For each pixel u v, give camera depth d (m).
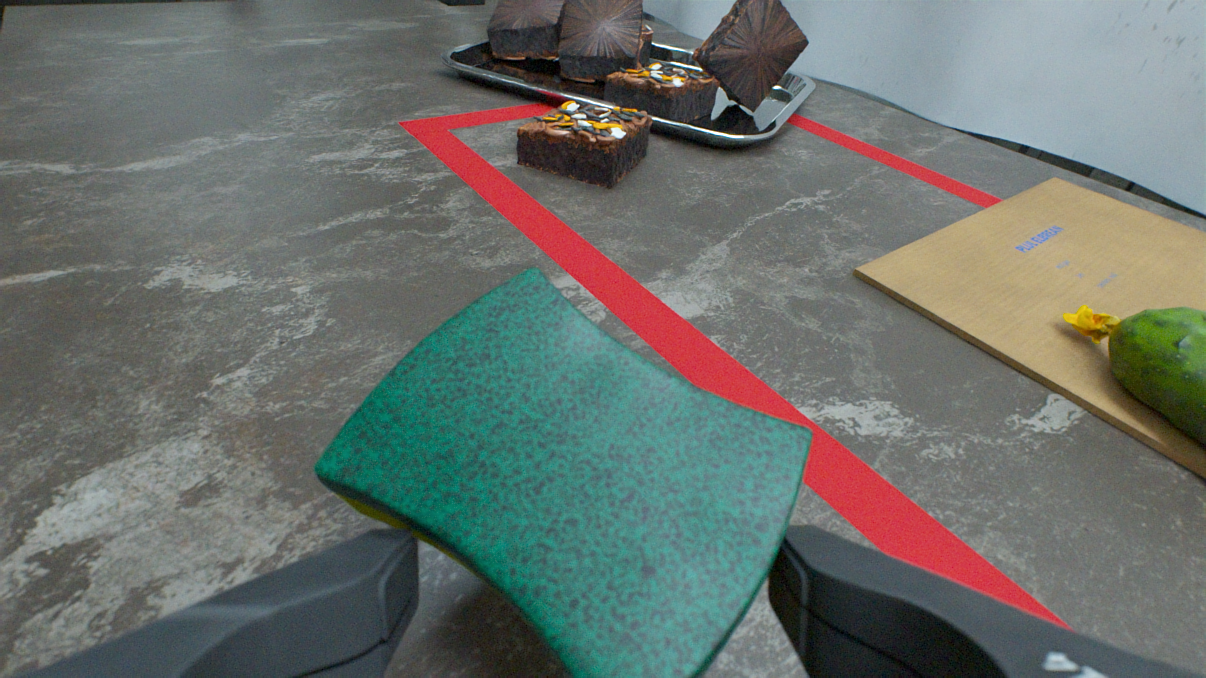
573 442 0.114
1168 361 0.234
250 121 0.424
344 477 0.110
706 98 0.511
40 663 0.145
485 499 0.107
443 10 0.773
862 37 0.622
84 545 0.169
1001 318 0.300
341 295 0.273
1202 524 0.213
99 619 0.154
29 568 0.163
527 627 0.163
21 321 0.240
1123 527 0.208
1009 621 0.079
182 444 0.200
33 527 0.172
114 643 0.074
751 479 0.110
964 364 0.274
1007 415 0.249
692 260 0.326
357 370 0.235
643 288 0.300
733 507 0.107
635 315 0.281
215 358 0.233
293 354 0.239
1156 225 0.413
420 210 0.343
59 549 0.168
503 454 0.112
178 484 0.188
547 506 0.106
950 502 0.210
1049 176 0.485
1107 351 0.286
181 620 0.079
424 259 0.303
